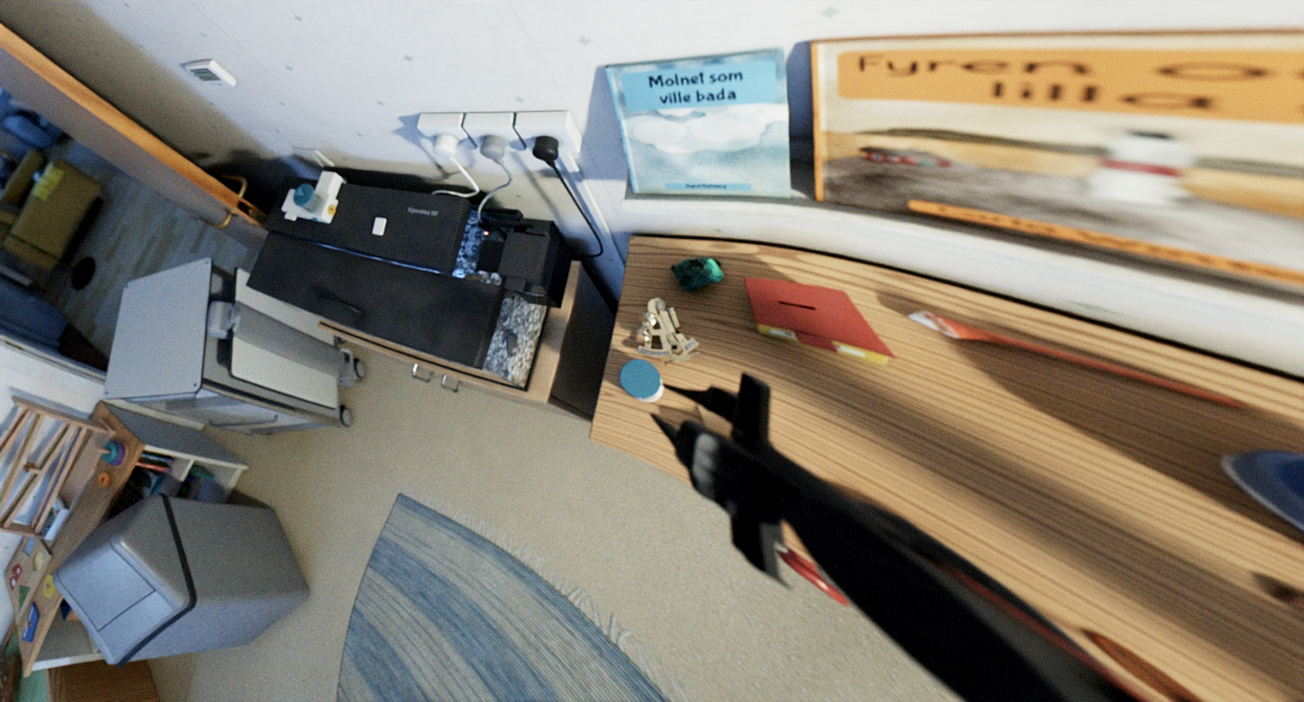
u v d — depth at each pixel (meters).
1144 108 0.322
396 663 1.054
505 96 0.742
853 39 0.365
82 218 3.856
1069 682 0.276
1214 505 0.475
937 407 0.523
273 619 1.244
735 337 0.630
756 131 0.470
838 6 0.352
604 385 0.727
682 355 0.649
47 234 3.666
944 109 0.359
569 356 0.940
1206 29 0.298
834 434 0.539
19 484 1.579
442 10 0.658
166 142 1.977
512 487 1.157
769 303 0.585
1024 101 0.338
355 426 1.657
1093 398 0.504
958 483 0.503
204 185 1.277
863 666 0.793
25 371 1.687
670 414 0.629
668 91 0.531
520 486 1.145
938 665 0.287
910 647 0.292
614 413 0.684
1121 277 0.368
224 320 1.411
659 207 0.598
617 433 0.661
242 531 1.379
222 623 1.131
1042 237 0.391
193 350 1.401
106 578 1.061
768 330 0.591
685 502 0.925
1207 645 0.458
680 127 0.544
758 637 0.831
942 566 0.321
